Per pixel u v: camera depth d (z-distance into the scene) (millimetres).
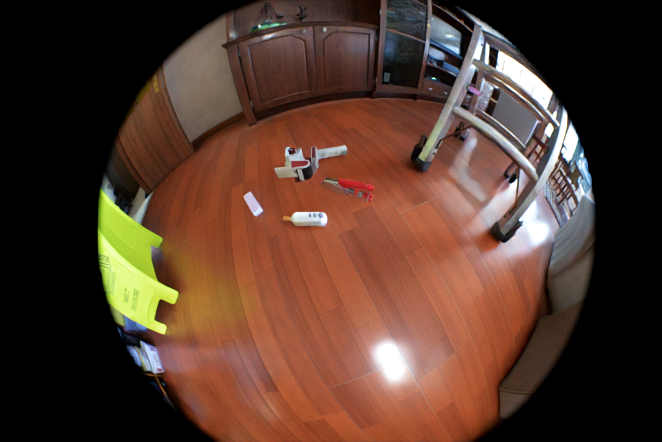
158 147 438
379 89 943
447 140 722
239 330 290
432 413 157
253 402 177
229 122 920
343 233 426
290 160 519
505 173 585
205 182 562
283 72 596
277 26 232
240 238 417
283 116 860
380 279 367
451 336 283
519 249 385
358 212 458
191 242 405
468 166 607
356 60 671
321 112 850
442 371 235
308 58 566
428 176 543
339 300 344
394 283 361
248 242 411
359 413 191
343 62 667
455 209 470
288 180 526
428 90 1040
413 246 407
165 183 646
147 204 561
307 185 511
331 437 132
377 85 903
